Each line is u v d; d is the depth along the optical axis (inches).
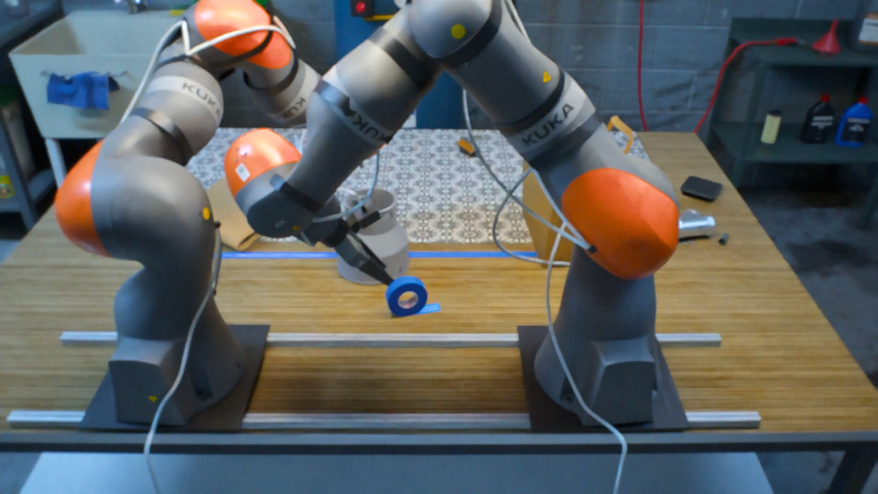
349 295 63.79
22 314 60.72
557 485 71.14
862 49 116.61
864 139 125.96
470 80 39.05
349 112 41.08
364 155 43.37
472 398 53.52
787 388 54.82
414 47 42.13
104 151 45.26
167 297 46.39
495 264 68.19
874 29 114.54
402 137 91.39
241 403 51.27
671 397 52.45
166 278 45.61
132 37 119.76
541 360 53.55
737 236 73.05
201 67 51.64
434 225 73.78
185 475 71.32
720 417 51.17
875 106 134.08
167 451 51.63
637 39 126.57
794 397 54.02
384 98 40.94
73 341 57.43
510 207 77.08
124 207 42.81
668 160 87.31
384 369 55.97
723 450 52.59
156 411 48.60
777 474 83.79
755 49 116.84
